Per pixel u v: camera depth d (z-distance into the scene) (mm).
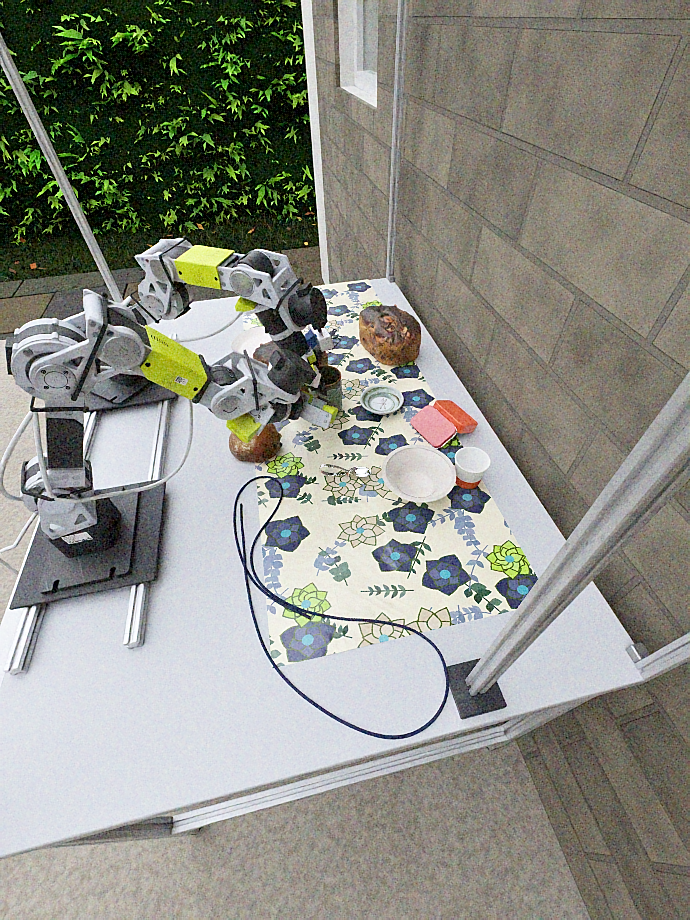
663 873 653
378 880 957
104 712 520
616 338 551
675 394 171
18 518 1681
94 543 621
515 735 912
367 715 510
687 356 461
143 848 1005
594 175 538
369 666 548
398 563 648
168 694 532
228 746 493
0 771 482
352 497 737
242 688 534
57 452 507
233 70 3695
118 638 582
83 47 3362
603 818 787
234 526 698
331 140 1976
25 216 3966
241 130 4015
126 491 619
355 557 657
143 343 471
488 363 897
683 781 578
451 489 682
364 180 1561
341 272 2335
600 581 671
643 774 656
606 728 727
